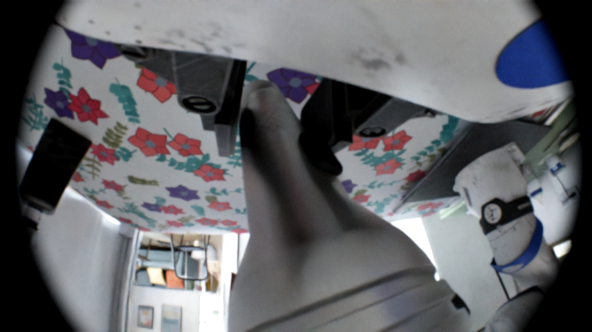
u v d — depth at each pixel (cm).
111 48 16.1
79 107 20.5
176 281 383.7
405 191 50.3
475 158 35.7
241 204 47.0
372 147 34.2
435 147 35.9
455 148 32.7
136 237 56.7
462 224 100.9
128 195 40.2
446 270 86.2
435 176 39.7
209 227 58.3
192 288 337.9
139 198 41.5
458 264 87.7
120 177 34.3
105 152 28.3
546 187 68.5
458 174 40.1
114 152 28.6
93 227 42.4
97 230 44.7
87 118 22.2
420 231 102.4
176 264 211.8
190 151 30.7
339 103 7.5
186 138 28.3
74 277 31.8
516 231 26.9
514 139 31.7
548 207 66.5
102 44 15.4
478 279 82.2
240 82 6.7
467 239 95.6
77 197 38.3
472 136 29.7
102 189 37.3
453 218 103.1
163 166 33.0
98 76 18.0
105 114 22.5
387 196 51.3
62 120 21.3
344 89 7.2
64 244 31.6
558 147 51.2
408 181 45.9
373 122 6.2
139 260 299.6
